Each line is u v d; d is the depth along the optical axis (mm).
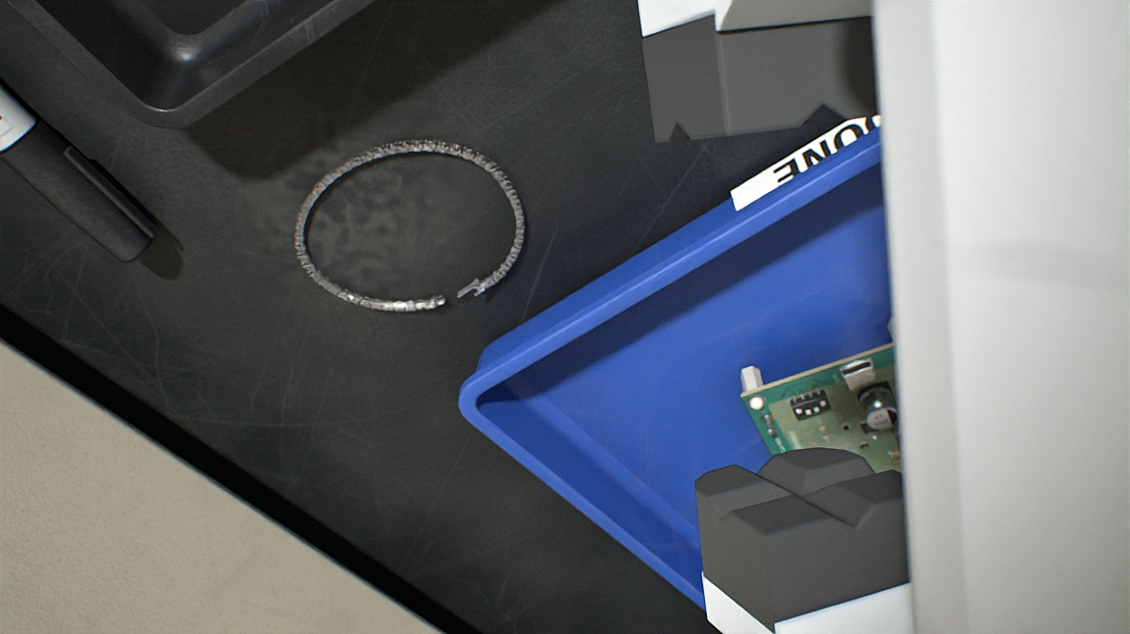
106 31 232
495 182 279
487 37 250
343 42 250
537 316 305
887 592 89
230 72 229
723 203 279
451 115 264
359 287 302
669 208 285
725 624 97
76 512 277
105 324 310
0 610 246
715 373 325
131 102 233
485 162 273
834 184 252
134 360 321
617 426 341
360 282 301
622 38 251
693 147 272
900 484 92
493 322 313
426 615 420
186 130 266
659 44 87
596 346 316
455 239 291
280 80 257
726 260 294
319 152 271
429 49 252
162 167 273
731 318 310
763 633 89
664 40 85
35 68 253
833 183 251
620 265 293
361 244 292
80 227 270
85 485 283
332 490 365
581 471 339
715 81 78
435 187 279
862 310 308
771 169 272
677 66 84
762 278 299
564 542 388
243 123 265
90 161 272
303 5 228
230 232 288
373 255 295
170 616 286
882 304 307
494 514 376
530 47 252
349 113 263
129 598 278
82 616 264
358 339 316
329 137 268
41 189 261
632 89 260
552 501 372
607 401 333
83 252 292
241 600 311
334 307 308
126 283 300
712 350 318
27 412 279
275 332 314
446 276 300
